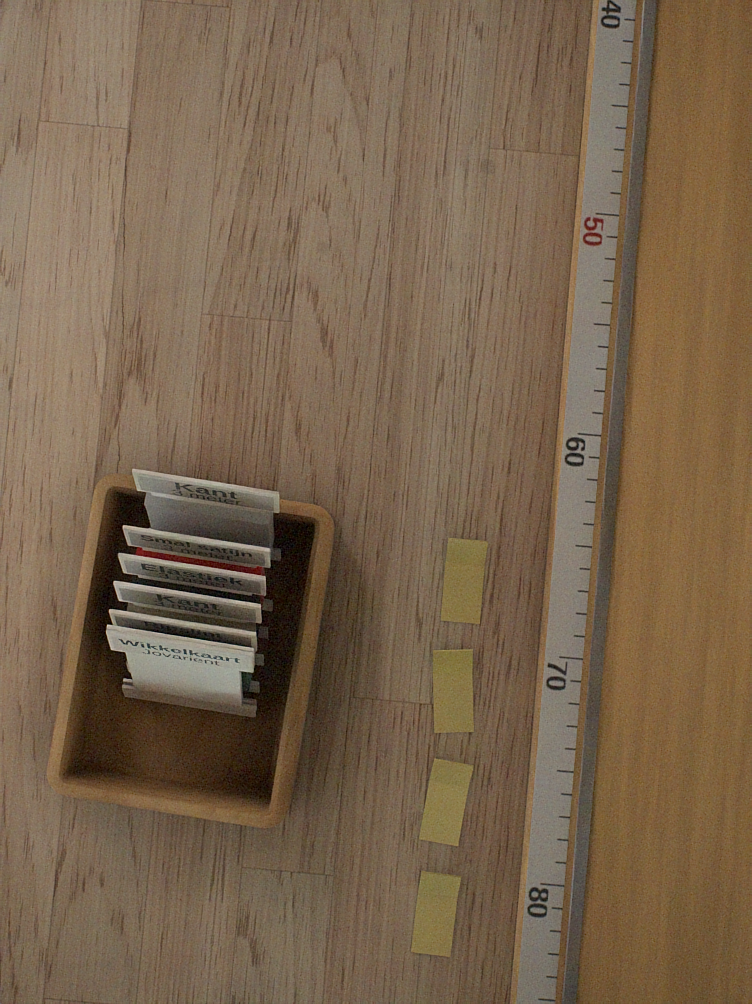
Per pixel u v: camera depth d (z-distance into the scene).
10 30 0.744
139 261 0.739
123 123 0.742
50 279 0.738
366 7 0.745
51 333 0.737
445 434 0.735
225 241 0.739
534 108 0.743
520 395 0.736
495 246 0.739
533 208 0.740
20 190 0.740
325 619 0.730
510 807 0.726
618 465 0.713
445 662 0.724
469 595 0.730
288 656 0.723
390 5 0.745
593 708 0.708
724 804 0.708
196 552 0.656
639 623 0.712
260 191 0.741
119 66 0.744
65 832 0.725
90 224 0.740
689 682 0.711
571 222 0.740
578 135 0.742
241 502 0.656
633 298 0.720
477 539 0.732
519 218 0.740
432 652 0.729
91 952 0.722
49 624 0.730
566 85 0.743
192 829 0.725
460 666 0.726
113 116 0.742
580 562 0.713
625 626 0.712
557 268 0.739
